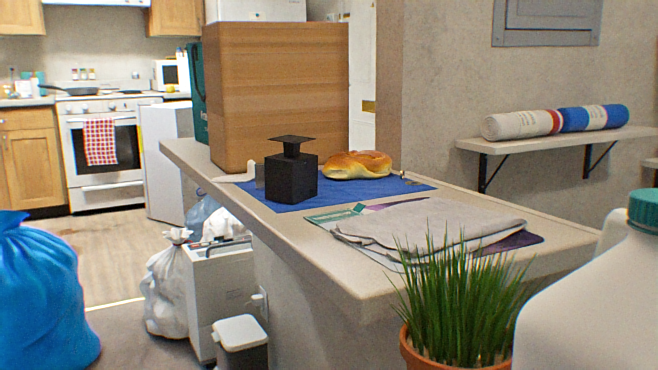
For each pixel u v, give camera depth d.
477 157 1.259
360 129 4.180
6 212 1.855
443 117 1.189
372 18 3.830
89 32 4.371
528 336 0.358
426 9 1.109
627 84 1.452
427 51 1.132
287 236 0.754
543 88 1.311
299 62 1.177
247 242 1.977
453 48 1.162
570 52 1.327
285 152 0.928
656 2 1.436
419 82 1.140
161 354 2.130
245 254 1.976
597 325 0.324
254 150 1.178
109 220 3.938
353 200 0.935
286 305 1.629
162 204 3.801
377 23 1.180
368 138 4.085
